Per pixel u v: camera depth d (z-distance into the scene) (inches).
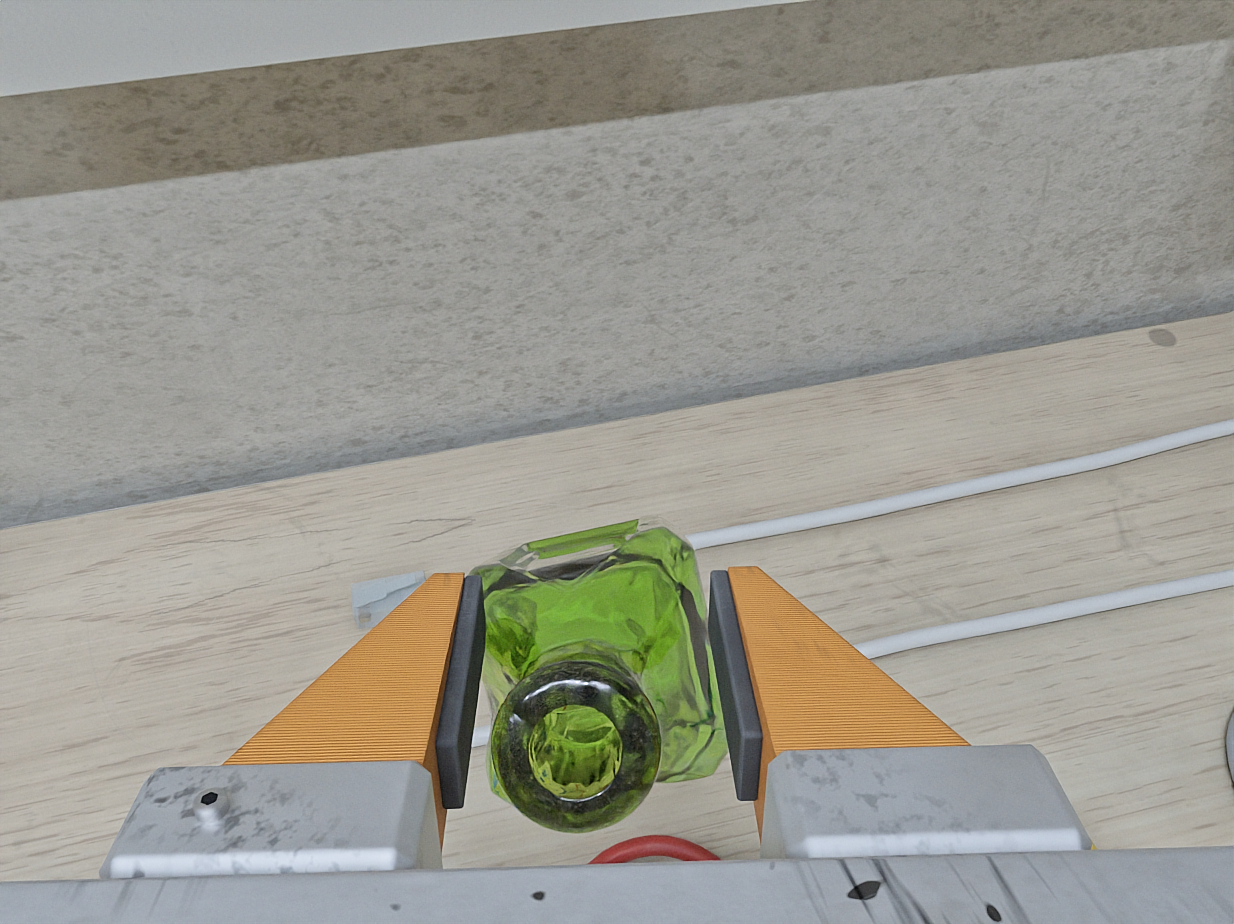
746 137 11.75
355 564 12.86
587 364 14.02
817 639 4.05
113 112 9.83
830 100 11.63
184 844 2.99
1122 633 12.25
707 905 2.48
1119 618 12.38
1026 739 11.40
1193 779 11.11
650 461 13.92
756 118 11.59
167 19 8.64
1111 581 12.71
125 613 12.41
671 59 10.77
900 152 12.45
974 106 12.17
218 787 3.19
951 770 3.24
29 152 9.94
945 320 15.07
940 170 12.82
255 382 12.87
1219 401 14.62
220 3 8.64
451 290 12.47
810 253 13.39
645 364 14.29
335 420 13.72
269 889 2.52
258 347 12.45
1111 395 14.69
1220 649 12.11
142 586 12.66
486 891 2.52
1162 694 11.75
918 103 11.95
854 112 11.84
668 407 15.12
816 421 14.37
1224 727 11.49
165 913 2.47
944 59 11.57
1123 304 15.76
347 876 2.56
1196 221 14.68
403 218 11.51
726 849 10.64
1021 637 12.21
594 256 12.58
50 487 13.44
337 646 12.13
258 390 12.99
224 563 12.87
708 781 11.10
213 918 2.45
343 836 3.02
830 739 3.49
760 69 11.11
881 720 3.58
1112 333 15.51
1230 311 15.98
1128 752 11.31
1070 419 14.40
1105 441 14.14
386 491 13.59
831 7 10.74
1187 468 13.84
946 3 11.02
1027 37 11.60
